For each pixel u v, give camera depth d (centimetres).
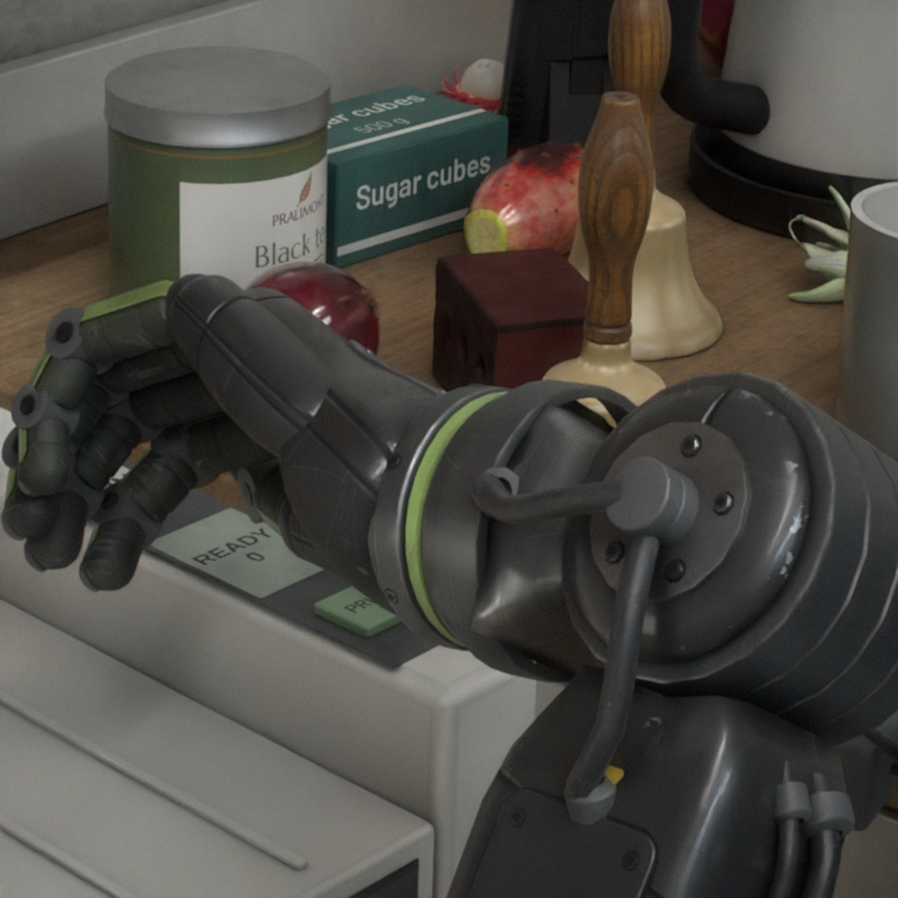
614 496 51.4
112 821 73.9
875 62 120.4
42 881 71.0
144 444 101.3
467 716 73.9
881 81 120.6
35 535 67.3
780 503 50.6
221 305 62.9
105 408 68.6
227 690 79.4
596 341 92.6
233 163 104.2
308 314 64.5
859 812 62.1
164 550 80.4
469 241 115.9
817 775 52.6
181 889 71.0
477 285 102.7
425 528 56.8
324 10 133.3
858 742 61.4
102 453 69.6
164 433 71.2
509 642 56.2
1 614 84.8
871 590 51.6
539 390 57.1
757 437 51.4
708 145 130.8
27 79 118.5
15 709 79.1
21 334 110.3
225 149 103.9
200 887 71.1
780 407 52.1
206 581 79.2
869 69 120.6
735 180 124.9
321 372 60.8
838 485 50.7
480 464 55.8
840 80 121.2
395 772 75.3
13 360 107.7
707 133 131.9
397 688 74.3
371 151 117.8
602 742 50.9
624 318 92.3
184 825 73.9
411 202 120.1
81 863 71.5
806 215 122.7
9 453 68.1
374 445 58.5
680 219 110.3
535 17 122.5
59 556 68.5
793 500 50.6
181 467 70.7
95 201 124.3
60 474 65.6
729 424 51.9
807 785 52.3
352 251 118.4
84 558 69.8
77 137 122.1
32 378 66.4
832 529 50.4
